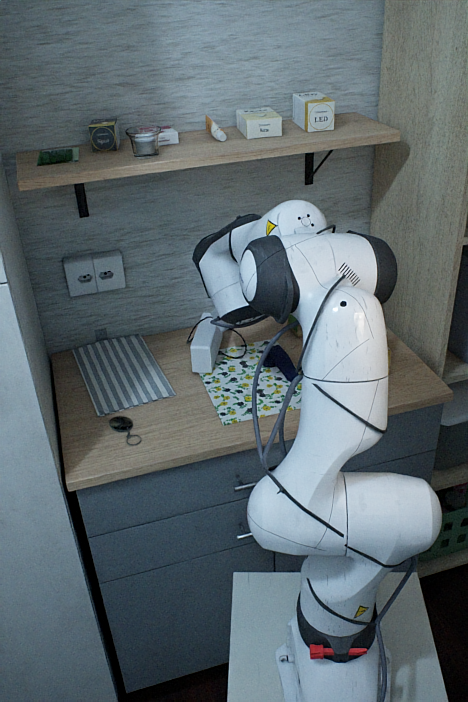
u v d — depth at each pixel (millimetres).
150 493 1307
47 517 1233
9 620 1346
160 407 1403
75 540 1296
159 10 1309
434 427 1459
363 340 764
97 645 1470
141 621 1503
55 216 1461
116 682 1682
